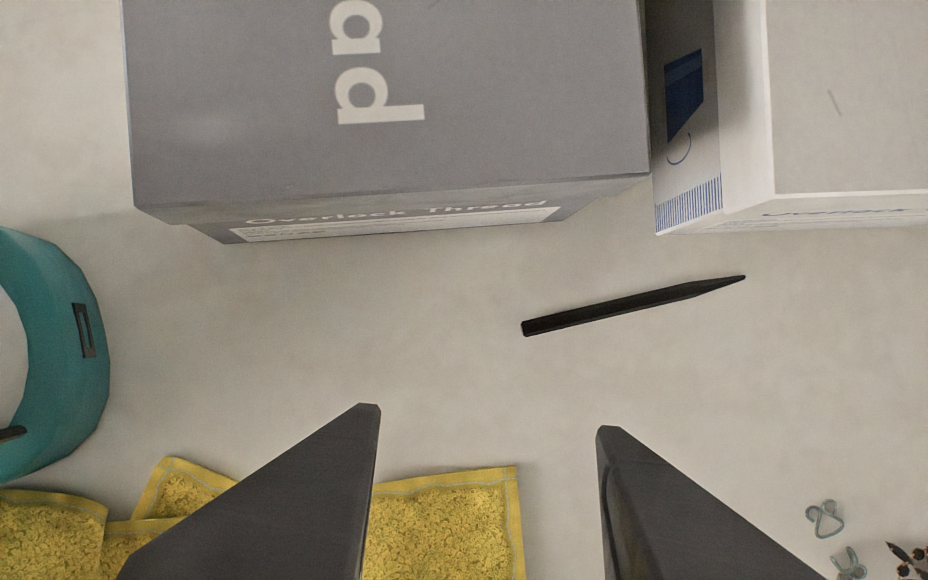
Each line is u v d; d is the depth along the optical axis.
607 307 0.388
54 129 0.377
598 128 0.269
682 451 0.395
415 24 0.265
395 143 0.263
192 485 0.372
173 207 0.258
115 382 0.375
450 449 0.386
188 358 0.378
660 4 0.377
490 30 0.267
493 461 0.388
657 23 0.382
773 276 0.401
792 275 0.402
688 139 0.349
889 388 0.404
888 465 0.403
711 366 0.397
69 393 0.324
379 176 0.262
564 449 0.390
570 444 0.391
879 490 0.402
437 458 0.386
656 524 0.126
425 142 0.264
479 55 0.266
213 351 0.379
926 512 0.403
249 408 0.380
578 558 0.389
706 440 0.396
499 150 0.266
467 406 0.387
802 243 0.403
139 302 0.377
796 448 0.399
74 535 0.348
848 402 0.402
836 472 0.401
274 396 0.381
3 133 0.375
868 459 0.402
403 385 0.385
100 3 0.380
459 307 0.389
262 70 0.261
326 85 0.262
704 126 0.331
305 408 0.382
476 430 0.387
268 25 0.261
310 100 0.261
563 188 0.281
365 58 0.263
